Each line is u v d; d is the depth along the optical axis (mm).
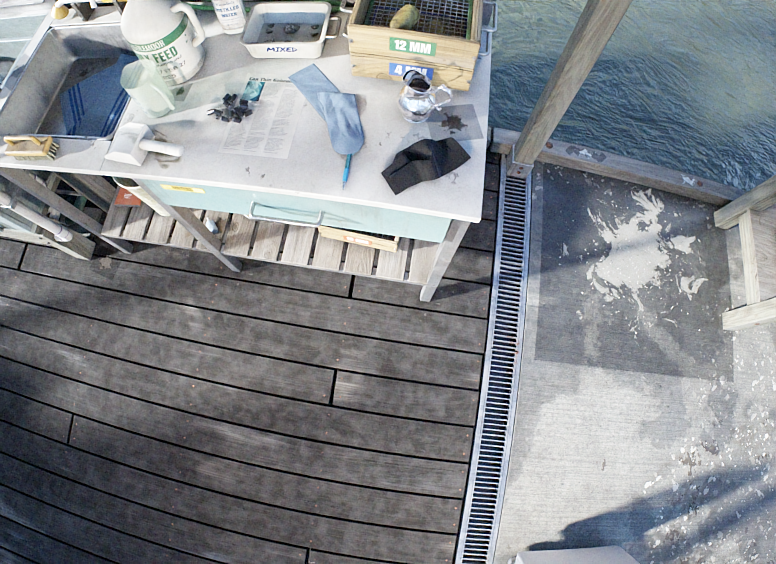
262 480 1532
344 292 1739
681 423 1612
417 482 1547
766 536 1462
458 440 1593
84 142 901
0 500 1436
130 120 917
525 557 1342
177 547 1441
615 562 1258
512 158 1806
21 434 1524
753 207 1614
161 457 1537
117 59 1151
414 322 1713
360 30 795
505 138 1850
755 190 1587
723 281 1793
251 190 909
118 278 1730
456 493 1537
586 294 1759
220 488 1516
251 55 970
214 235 1432
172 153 849
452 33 981
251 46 916
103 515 1456
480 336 1703
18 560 1370
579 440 1595
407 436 1594
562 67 1229
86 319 1676
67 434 1538
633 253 1815
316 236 1800
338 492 1530
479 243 1808
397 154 877
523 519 1510
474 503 1581
